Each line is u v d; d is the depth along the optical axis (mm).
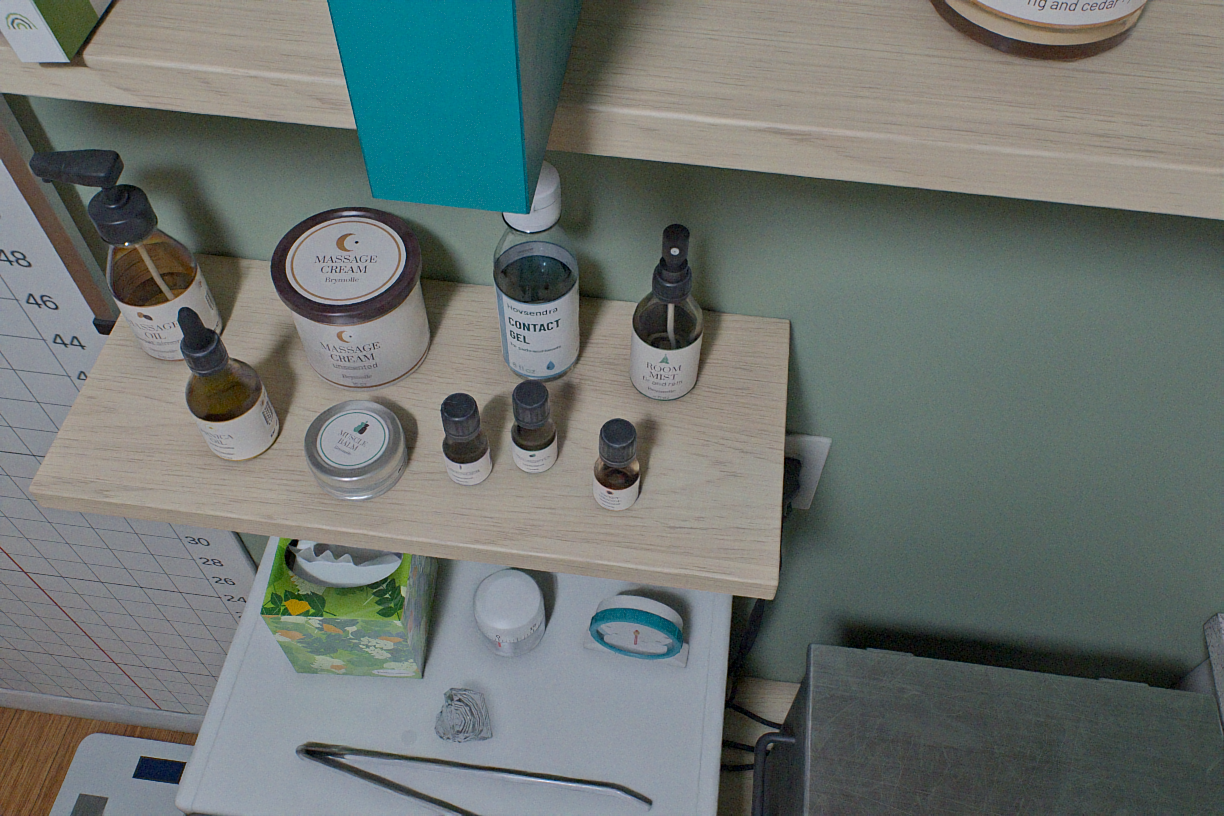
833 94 361
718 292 737
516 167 308
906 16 388
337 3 270
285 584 840
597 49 372
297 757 887
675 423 692
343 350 664
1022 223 649
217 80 366
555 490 661
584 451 678
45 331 866
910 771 841
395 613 828
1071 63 374
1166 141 350
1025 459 853
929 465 878
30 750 1780
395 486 660
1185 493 863
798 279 715
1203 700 880
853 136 351
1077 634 1096
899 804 826
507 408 696
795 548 1024
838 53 374
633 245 709
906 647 1177
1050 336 729
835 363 784
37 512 1157
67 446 672
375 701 916
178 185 719
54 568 1284
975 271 688
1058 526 929
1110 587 1006
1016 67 372
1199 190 350
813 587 1086
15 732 1796
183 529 1145
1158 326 708
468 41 275
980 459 861
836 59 372
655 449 680
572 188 674
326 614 826
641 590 982
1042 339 733
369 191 700
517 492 660
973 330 735
